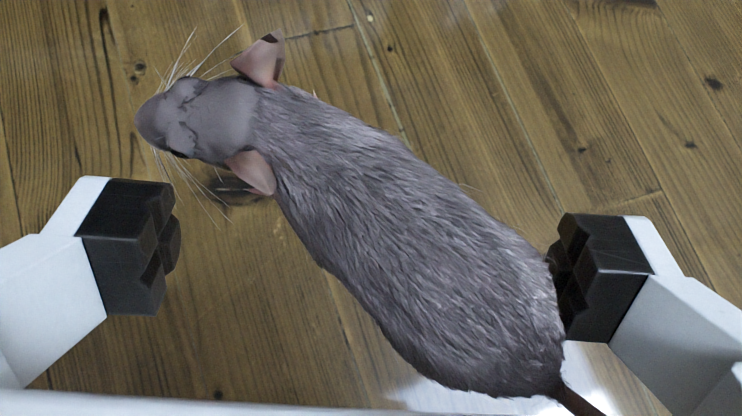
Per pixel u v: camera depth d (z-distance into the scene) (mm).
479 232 80
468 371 82
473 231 80
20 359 77
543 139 345
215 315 283
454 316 78
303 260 299
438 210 79
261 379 276
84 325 86
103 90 315
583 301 92
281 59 85
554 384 96
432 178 84
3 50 314
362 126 91
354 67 343
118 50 324
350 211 79
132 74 320
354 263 81
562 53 369
